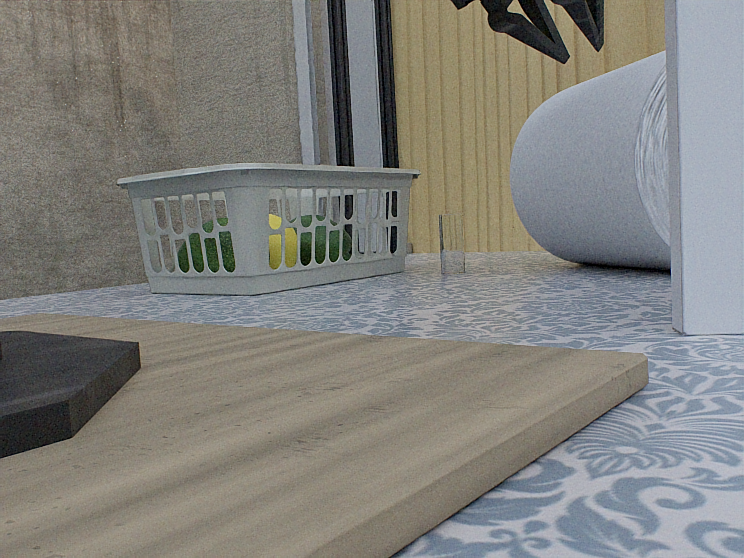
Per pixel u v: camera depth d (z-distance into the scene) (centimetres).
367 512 11.8
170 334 33.1
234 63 195.0
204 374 23.5
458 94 113.9
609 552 12.2
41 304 64.9
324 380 21.6
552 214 68.1
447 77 114.8
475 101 112.2
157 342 30.9
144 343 30.8
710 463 16.1
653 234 56.2
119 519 11.9
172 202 209.8
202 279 64.9
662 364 26.4
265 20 186.6
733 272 31.4
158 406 19.5
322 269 68.5
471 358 23.7
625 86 58.3
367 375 21.9
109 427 17.6
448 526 13.6
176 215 210.9
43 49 179.3
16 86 174.1
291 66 184.0
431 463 13.8
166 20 208.0
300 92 184.9
